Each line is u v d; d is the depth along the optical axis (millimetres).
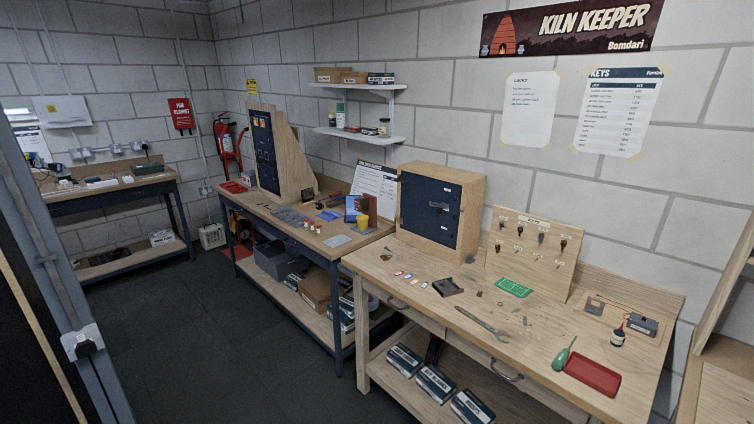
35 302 1155
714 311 1014
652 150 1146
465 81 1555
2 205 894
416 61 1717
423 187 1577
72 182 2763
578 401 946
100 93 2866
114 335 2415
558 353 1059
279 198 2347
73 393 1206
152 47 3023
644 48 1087
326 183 2587
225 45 3200
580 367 1028
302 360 2181
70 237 2988
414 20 1661
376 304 2356
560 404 1035
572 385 974
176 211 3530
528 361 1053
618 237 1289
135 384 2038
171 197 3459
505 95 1441
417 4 1624
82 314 1081
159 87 3136
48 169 2635
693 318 1197
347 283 2557
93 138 2912
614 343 1105
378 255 1656
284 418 1824
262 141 2275
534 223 1301
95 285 2980
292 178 2291
